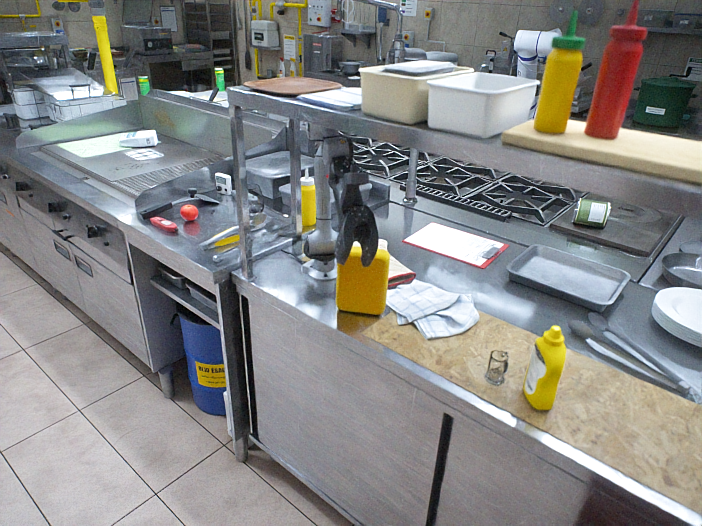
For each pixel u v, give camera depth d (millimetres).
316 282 1561
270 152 2363
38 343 2638
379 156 2879
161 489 1900
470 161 917
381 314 1419
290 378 1593
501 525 1227
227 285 1618
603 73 823
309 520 1808
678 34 3850
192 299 1935
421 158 2942
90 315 2545
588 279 1635
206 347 2047
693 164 741
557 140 839
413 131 975
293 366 1557
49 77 3094
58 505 1827
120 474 1950
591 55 4283
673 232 2023
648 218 2095
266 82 1338
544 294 1544
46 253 2676
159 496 1873
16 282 3154
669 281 1626
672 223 2107
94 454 2029
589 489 992
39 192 2429
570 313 1456
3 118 3138
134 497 1865
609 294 1556
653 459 998
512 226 1981
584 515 1054
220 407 2206
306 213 1858
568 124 949
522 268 1683
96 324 2797
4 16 5434
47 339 2668
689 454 1012
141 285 2044
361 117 1047
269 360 1641
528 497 1139
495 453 1159
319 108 1114
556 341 1046
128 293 2103
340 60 5983
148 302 2097
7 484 1895
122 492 1882
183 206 1868
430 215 2074
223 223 1877
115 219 1899
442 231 1918
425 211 2087
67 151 2613
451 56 4905
